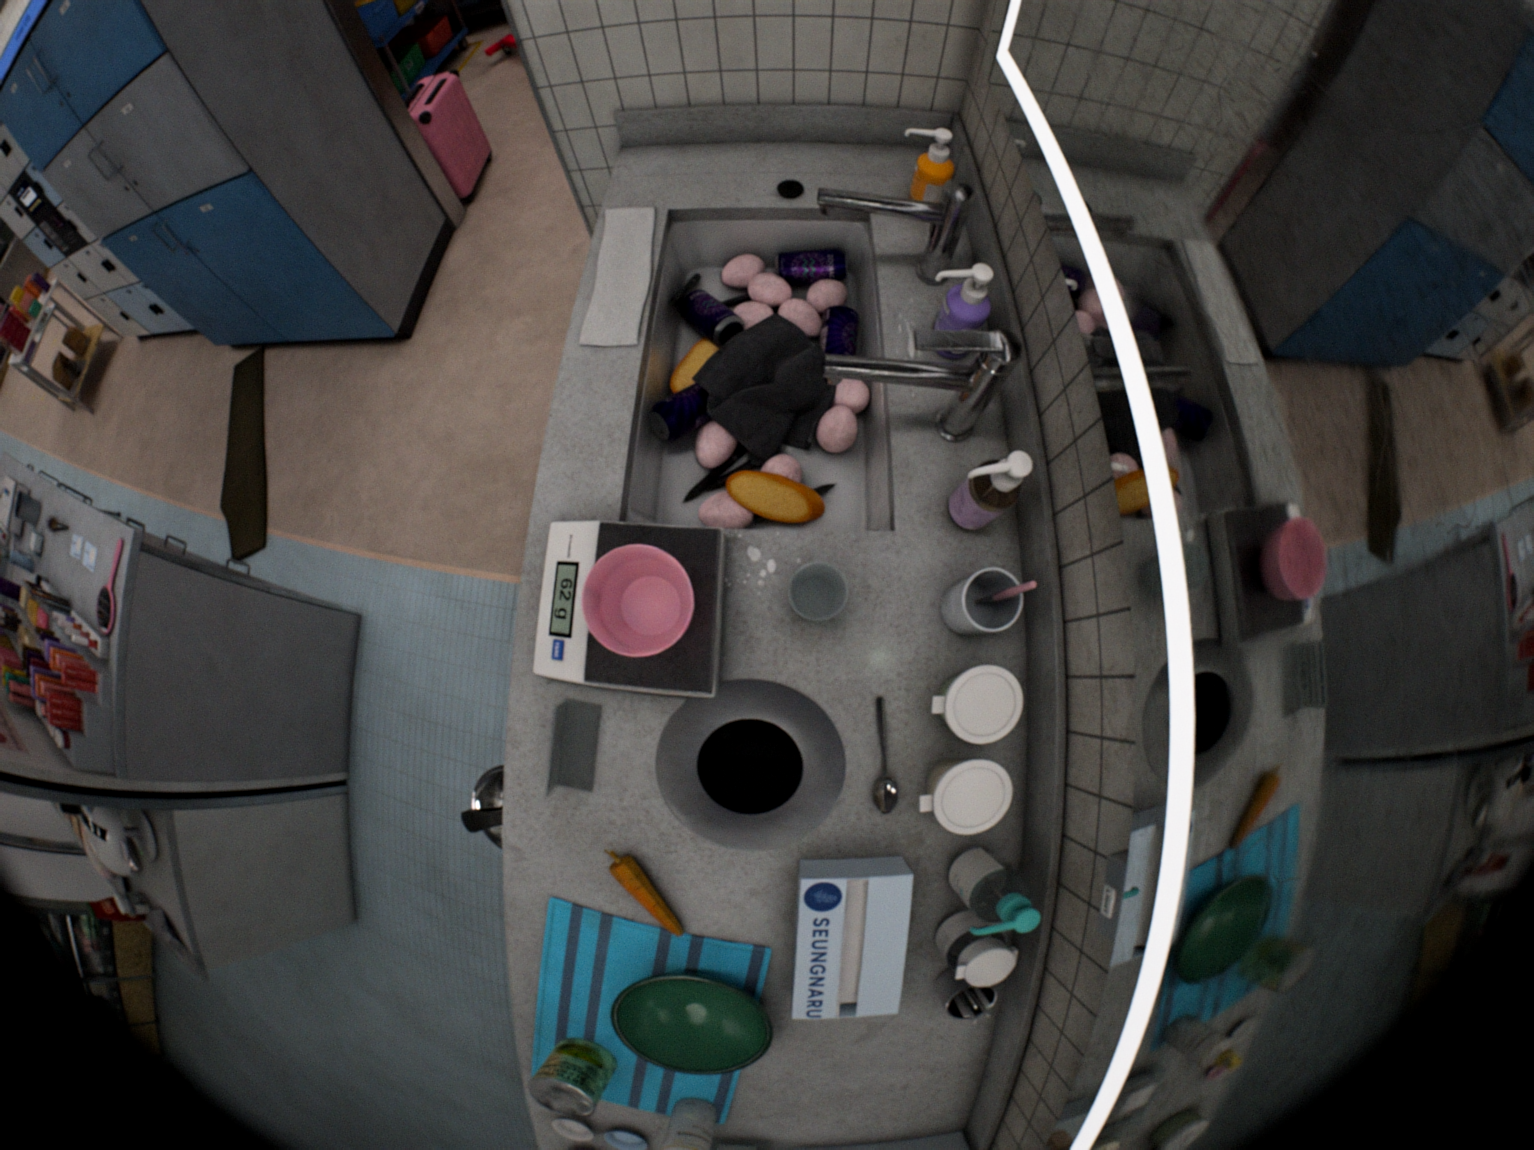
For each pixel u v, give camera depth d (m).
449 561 1.511
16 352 1.160
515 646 0.587
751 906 0.441
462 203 2.226
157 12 0.519
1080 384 0.515
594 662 0.531
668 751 0.531
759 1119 0.254
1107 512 0.449
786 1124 0.247
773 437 0.811
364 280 1.593
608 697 0.561
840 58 0.805
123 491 1.601
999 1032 0.303
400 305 1.814
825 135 0.940
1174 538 0.300
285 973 0.664
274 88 1.017
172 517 1.551
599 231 0.874
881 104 0.883
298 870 0.790
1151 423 0.338
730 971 0.394
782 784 0.906
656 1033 0.328
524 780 0.511
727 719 0.548
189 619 0.752
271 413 1.774
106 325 1.942
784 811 0.496
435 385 1.796
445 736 1.262
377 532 1.551
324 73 1.203
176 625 0.707
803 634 0.591
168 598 0.701
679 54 0.806
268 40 0.931
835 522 0.791
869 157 0.934
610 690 0.565
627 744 0.536
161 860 0.380
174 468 1.662
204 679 0.748
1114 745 0.364
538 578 0.626
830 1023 0.350
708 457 0.794
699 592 0.564
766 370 0.833
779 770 1.022
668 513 0.805
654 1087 0.285
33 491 0.658
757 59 0.814
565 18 0.730
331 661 1.239
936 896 0.434
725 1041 0.326
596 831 0.485
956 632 0.578
